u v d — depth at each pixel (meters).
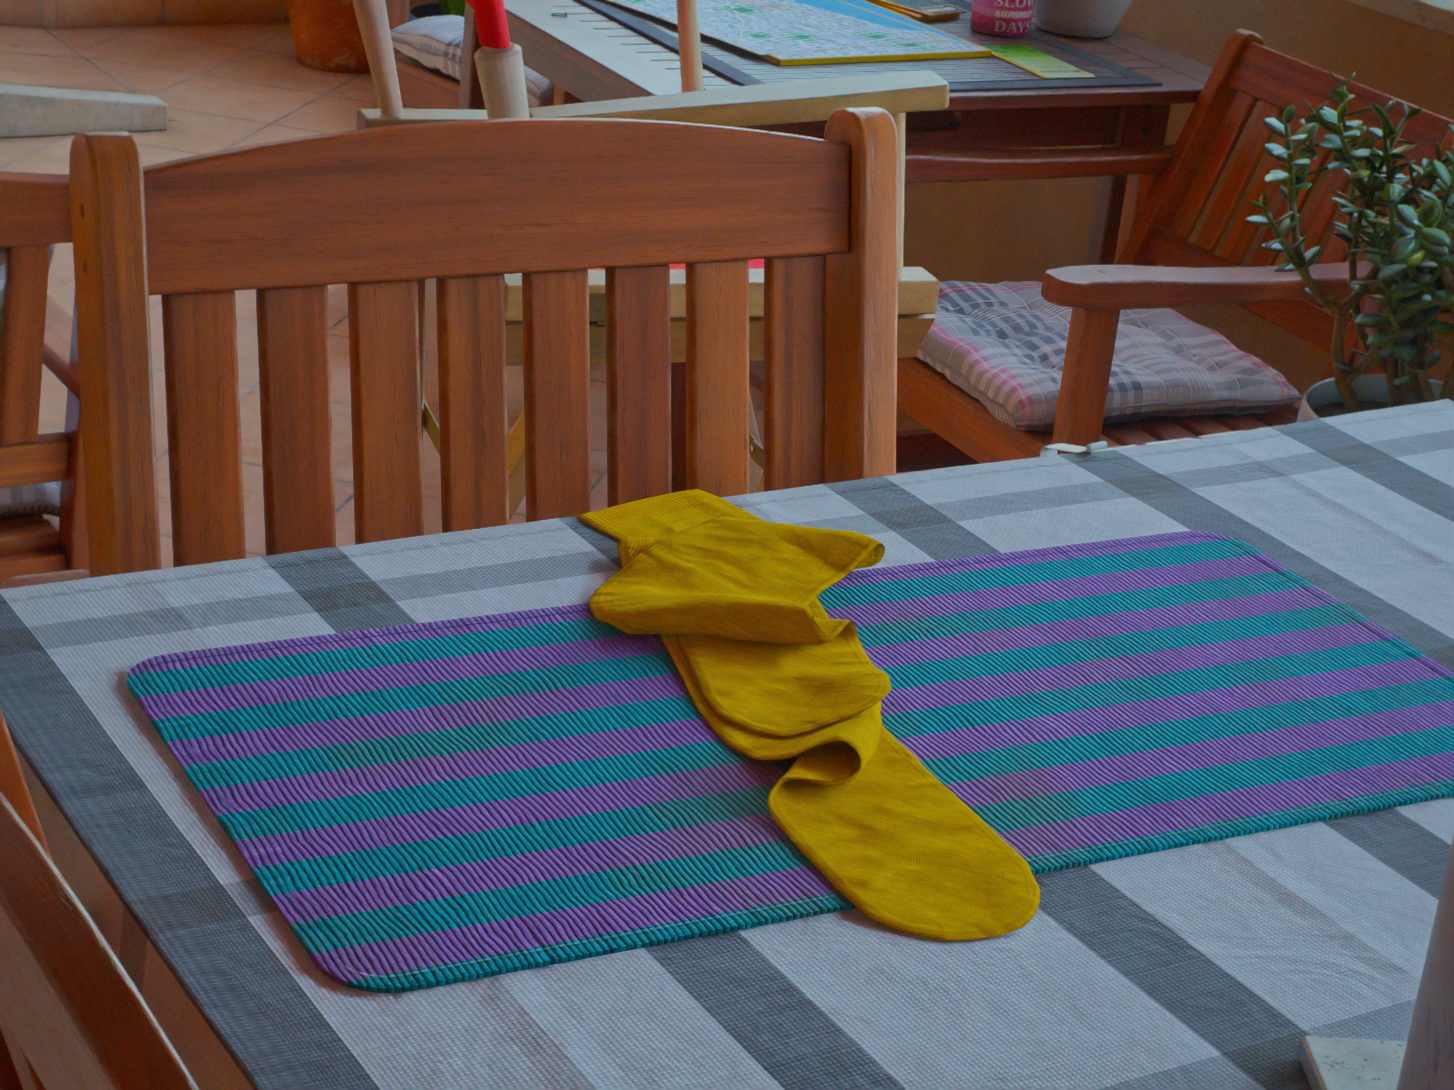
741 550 1.338
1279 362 4.370
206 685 1.169
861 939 1.034
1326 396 3.347
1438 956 0.898
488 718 1.167
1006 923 1.052
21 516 2.861
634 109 1.878
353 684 1.184
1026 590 1.354
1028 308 3.825
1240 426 3.594
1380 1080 0.961
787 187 1.739
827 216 1.757
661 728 1.175
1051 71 3.968
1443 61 3.995
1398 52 4.069
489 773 1.121
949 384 3.637
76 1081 0.773
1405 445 1.620
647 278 1.710
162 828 1.058
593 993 0.981
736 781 1.137
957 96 3.797
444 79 4.917
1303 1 4.225
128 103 5.937
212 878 1.027
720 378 1.748
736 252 1.730
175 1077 0.701
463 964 0.985
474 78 4.354
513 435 2.069
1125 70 4.035
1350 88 3.758
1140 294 3.343
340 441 4.393
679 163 1.699
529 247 1.661
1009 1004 1.002
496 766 1.128
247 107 6.260
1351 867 1.126
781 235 1.743
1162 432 3.541
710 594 1.266
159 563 1.573
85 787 1.081
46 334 2.826
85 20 6.816
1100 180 4.147
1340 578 1.416
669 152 1.694
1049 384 3.481
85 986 0.731
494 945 0.999
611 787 1.121
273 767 1.108
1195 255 3.922
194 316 1.574
